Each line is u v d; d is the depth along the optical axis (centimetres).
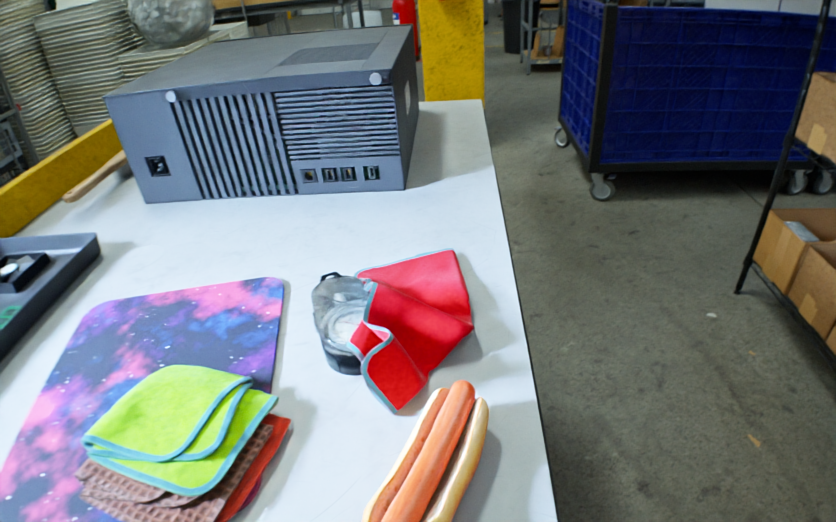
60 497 30.4
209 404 33.5
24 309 45.4
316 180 67.5
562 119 292.7
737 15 193.4
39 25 253.1
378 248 56.0
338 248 56.4
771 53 201.9
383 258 54.2
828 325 131.8
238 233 60.8
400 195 67.1
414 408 36.7
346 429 35.4
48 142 278.6
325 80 58.9
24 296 51.2
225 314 46.7
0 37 233.9
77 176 78.7
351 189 68.2
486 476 31.7
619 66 207.8
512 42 557.9
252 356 41.7
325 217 63.0
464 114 95.6
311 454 33.8
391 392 35.6
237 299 48.6
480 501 30.3
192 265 55.2
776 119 220.1
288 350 42.7
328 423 36.0
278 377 40.1
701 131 224.2
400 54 67.9
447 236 57.4
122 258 57.5
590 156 233.1
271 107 61.3
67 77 273.4
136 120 62.2
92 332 45.3
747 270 175.0
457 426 31.4
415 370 36.4
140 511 28.4
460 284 46.2
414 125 86.5
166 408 33.3
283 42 81.7
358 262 53.8
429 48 280.4
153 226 63.9
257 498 31.1
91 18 253.2
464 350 41.5
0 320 47.1
